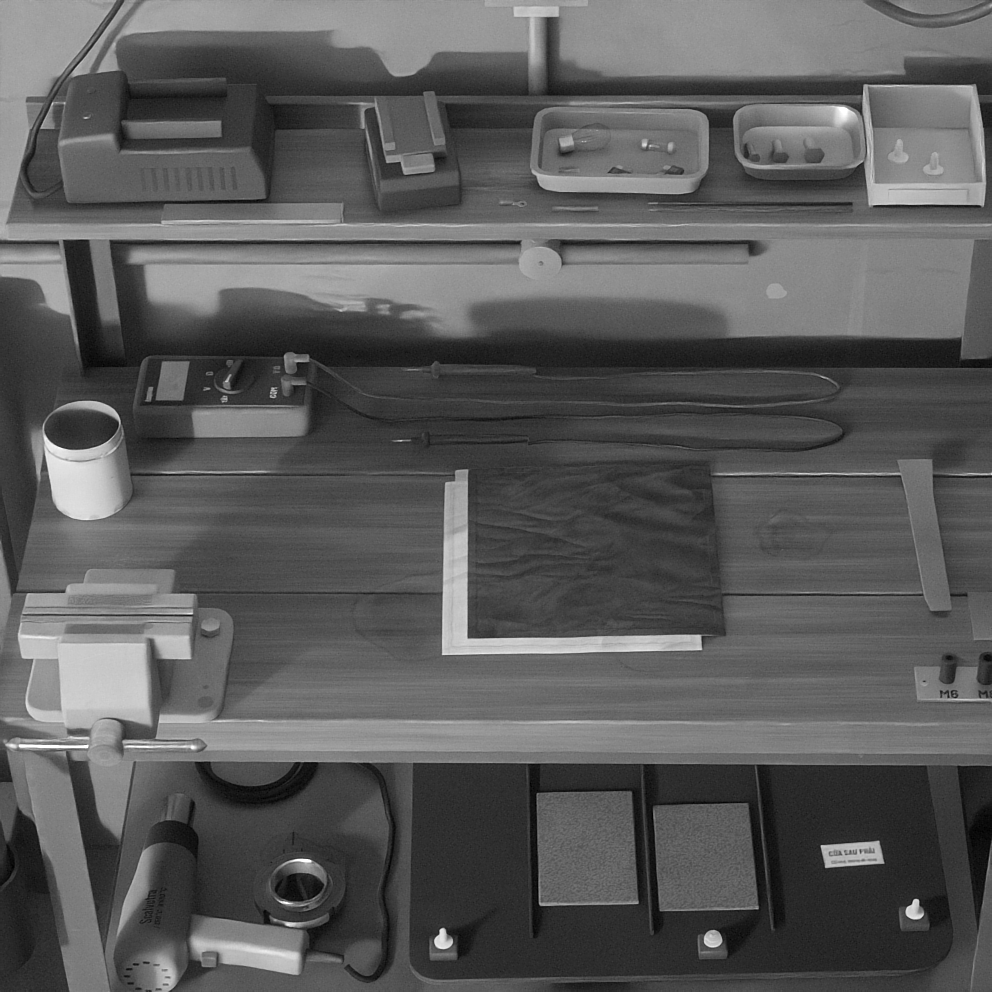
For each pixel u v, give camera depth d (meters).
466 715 2.440
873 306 2.804
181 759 2.511
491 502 2.633
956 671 2.463
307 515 2.632
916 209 2.515
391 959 2.863
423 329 2.836
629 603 2.532
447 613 2.528
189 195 2.529
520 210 2.524
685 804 2.950
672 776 2.986
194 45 2.614
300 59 2.622
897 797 2.959
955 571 2.562
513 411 2.735
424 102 2.564
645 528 2.604
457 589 2.550
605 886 2.870
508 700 2.452
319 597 2.550
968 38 2.590
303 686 2.468
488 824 2.941
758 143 2.581
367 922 2.898
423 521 2.623
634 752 2.492
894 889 2.868
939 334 2.826
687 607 2.527
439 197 2.516
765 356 2.850
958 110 2.586
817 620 2.518
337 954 2.818
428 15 2.586
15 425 2.935
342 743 2.457
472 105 2.599
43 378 2.891
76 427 2.646
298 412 2.689
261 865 2.957
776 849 2.909
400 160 2.511
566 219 2.513
